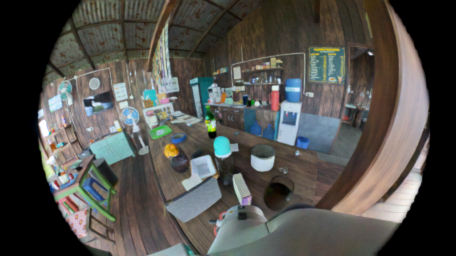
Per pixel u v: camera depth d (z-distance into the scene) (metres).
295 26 1.101
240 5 1.213
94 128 1.032
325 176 1.014
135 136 1.887
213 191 0.227
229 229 0.075
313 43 1.056
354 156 0.131
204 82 2.650
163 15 0.449
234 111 2.073
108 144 1.172
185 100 2.870
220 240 0.060
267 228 0.058
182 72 2.581
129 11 0.504
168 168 0.383
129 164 1.410
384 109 0.058
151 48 0.913
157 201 0.855
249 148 0.515
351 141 1.543
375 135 0.076
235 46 2.009
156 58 0.859
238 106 1.971
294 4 0.893
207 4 1.045
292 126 1.466
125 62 1.354
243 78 2.198
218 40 2.262
